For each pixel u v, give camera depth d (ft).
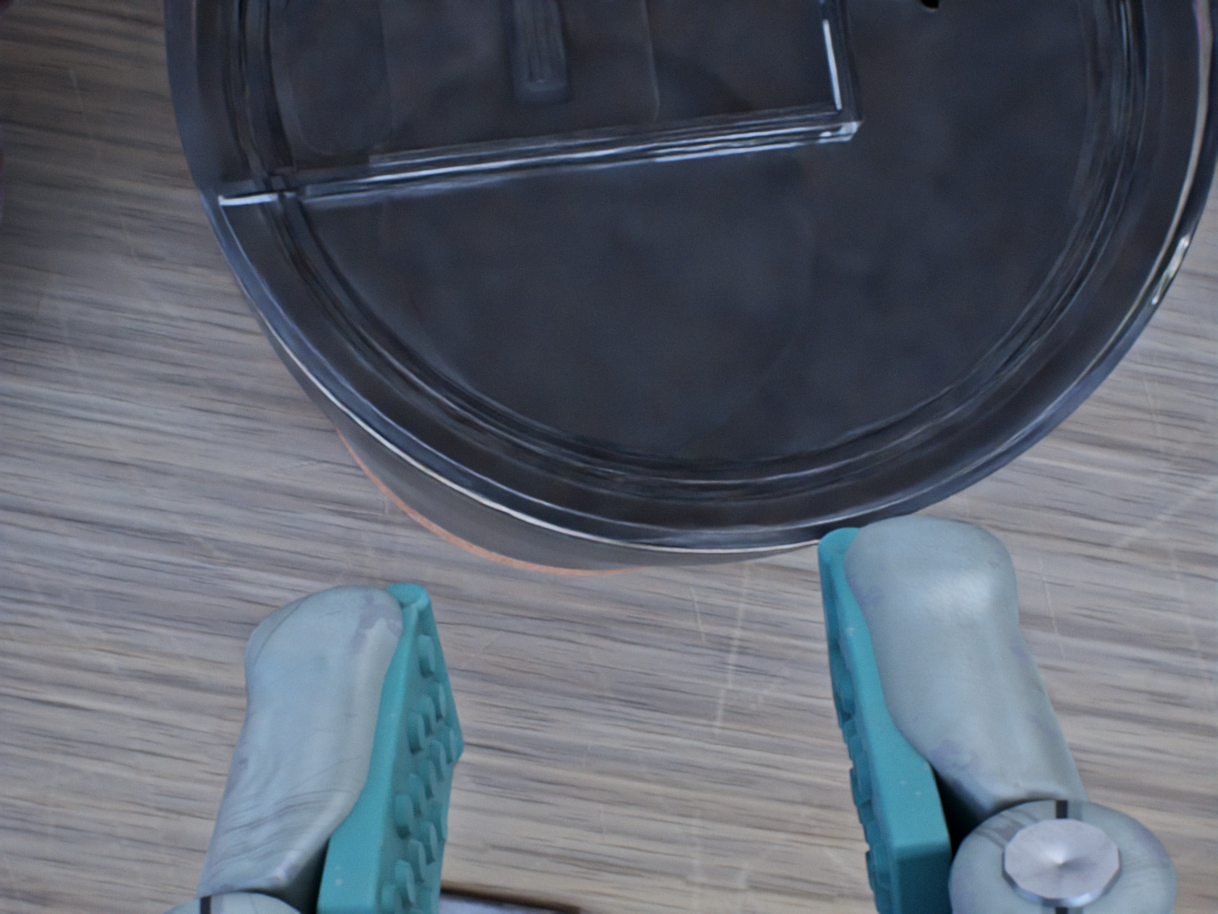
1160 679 0.944
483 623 0.918
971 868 0.396
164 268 0.923
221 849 0.438
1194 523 0.954
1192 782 0.940
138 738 0.899
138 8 0.934
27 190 0.921
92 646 0.901
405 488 0.708
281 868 0.425
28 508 0.905
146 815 0.895
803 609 0.932
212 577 0.909
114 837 0.893
